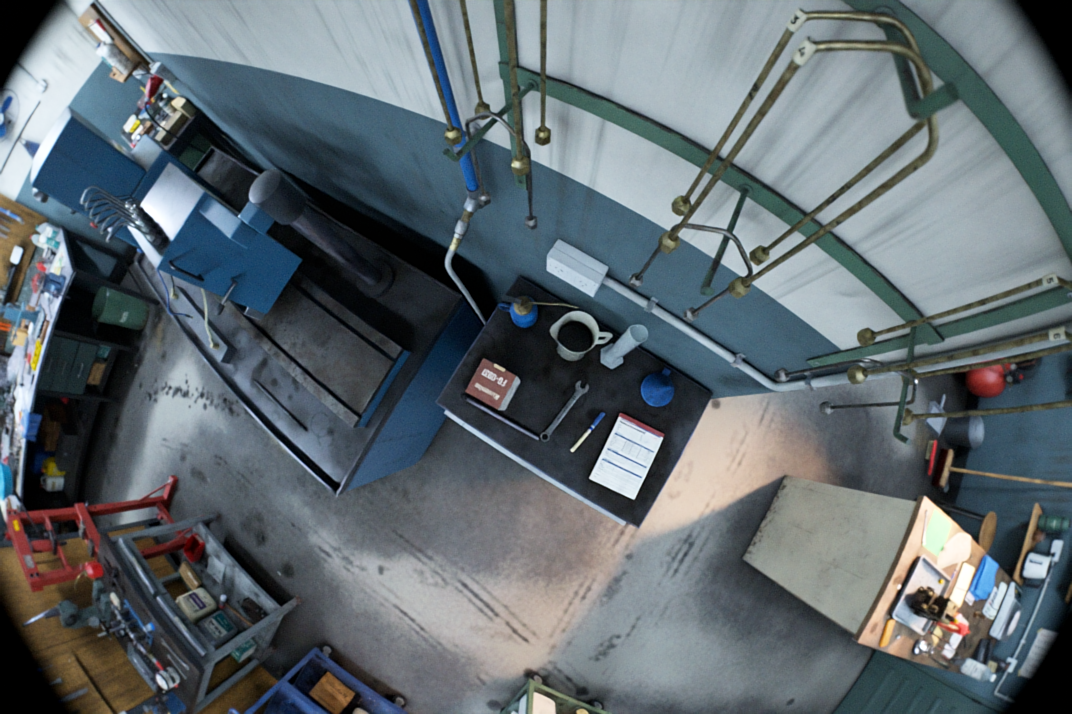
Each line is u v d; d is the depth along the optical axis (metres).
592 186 0.490
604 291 0.821
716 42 0.208
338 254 0.877
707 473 1.774
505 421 0.961
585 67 0.303
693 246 0.477
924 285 0.250
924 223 0.204
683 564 1.679
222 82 0.799
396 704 1.438
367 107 0.593
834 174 0.241
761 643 1.544
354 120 0.674
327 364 1.013
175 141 1.296
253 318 1.051
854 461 1.743
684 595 1.641
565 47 0.290
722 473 1.770
